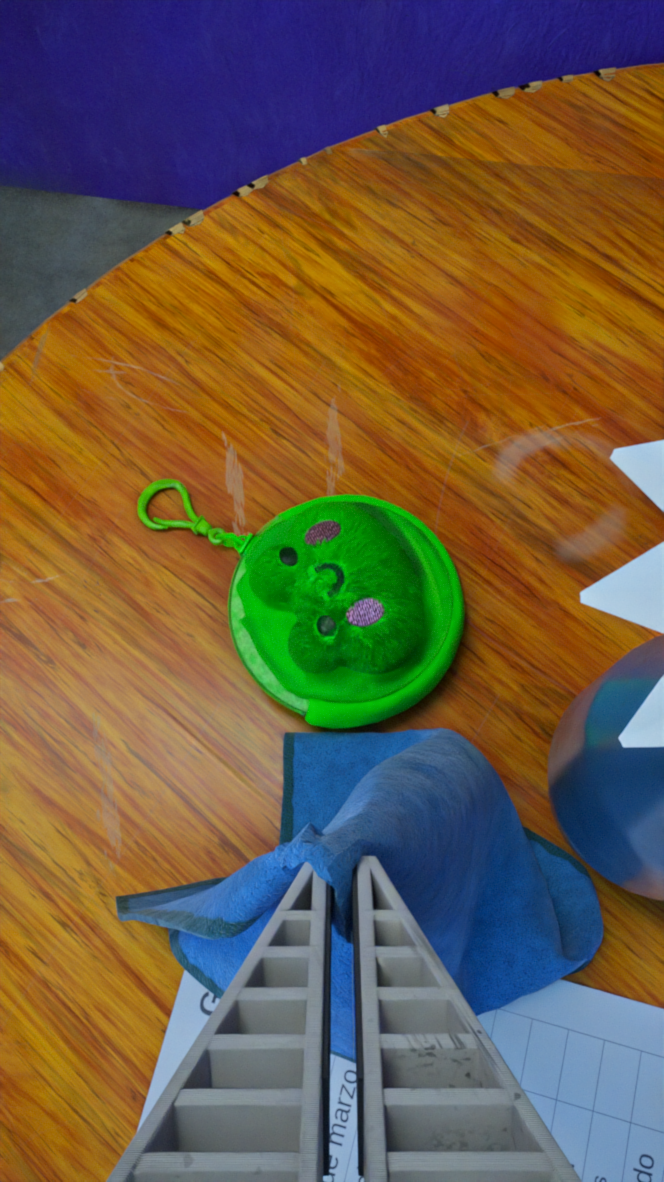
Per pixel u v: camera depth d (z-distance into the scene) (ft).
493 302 1.665
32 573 1.537
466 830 1.004
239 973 0.601
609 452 1.572
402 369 1.630
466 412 1.602
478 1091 0.508
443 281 1.681
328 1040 0.550
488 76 3.751
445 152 1.765
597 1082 1.289
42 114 4.311
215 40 3.795
